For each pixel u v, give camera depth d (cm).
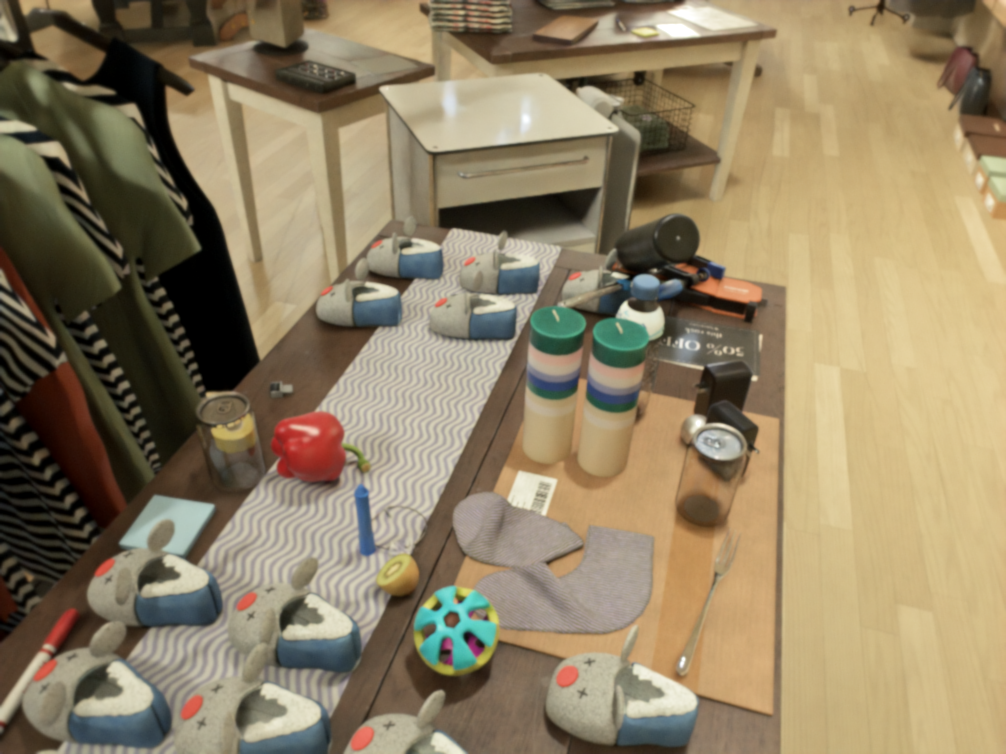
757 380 118.2
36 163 90.1
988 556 196.8
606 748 72.8
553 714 72.8
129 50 113.4
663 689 71.5
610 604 84.6
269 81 236.9
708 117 442.9
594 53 283.1
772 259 314.6
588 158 179.2
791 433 231.1
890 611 182.6
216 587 80.2
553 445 99.8
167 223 107.9
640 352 89.1
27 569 118.8
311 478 93.7
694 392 115.3
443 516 94.5
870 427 234.6
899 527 203.4
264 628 71.8
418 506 95.5
